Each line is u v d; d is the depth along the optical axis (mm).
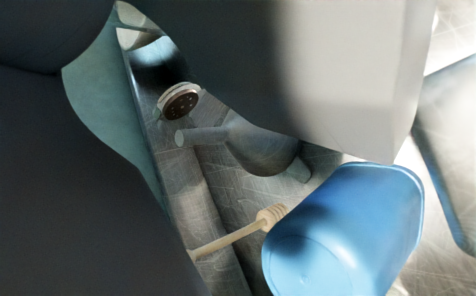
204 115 278
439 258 118
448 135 59
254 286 244
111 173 56
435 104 61
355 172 129
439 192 63
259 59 50
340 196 97
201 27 60
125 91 300
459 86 56
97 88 276
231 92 74
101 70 291
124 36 302
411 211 100
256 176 227
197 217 256
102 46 311
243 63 56
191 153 295
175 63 319
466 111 55
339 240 71
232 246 264
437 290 119
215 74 74
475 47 98
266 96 59
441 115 60
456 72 56
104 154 66
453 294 112
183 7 57
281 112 63
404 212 94
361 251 69
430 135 63
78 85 261
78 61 276
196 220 254
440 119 60
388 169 126
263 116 77
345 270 68
